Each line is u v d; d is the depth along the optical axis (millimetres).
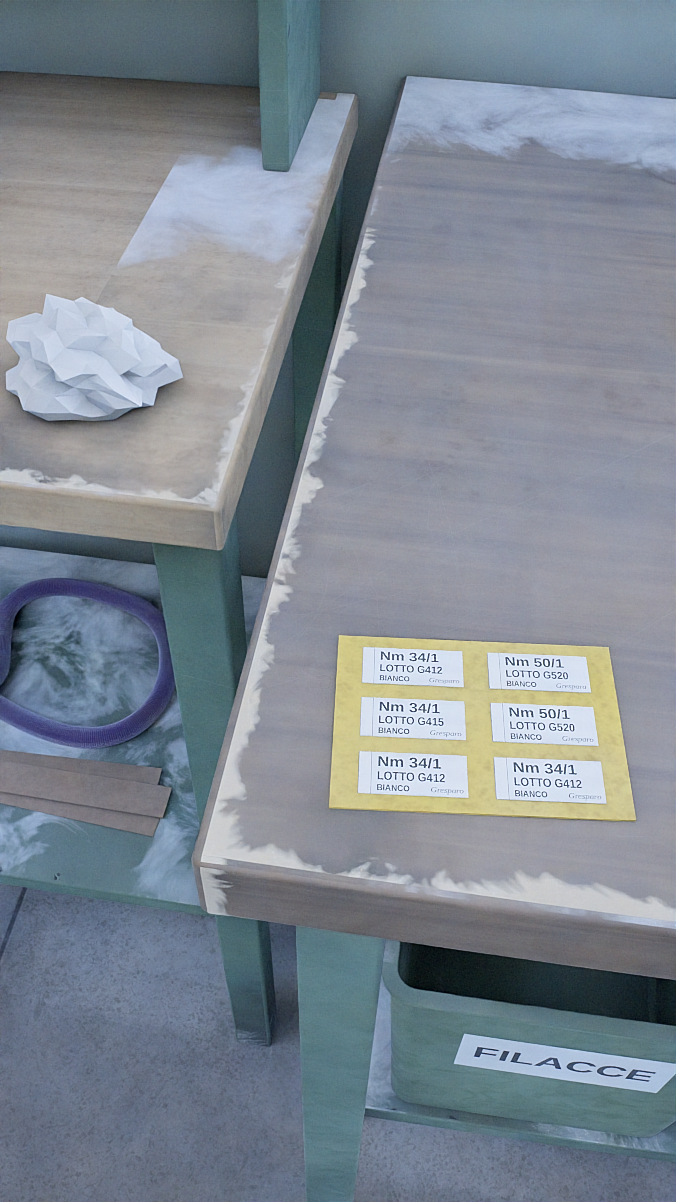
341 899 360
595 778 381
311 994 509
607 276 616
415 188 685
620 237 647
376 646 422
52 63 852
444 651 420
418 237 642
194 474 521
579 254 632
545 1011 702
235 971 1012
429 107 772
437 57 805
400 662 416
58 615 1195
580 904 349
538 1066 792
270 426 1107
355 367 550
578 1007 995
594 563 457
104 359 529
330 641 425
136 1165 1081
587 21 768
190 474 521
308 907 369
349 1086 609
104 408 539
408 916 362
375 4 782
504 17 775
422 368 550
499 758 386
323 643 424
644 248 639
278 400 1080
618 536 468
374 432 514
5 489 516
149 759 1068
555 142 736
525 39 785
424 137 737
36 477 518
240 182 729
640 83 795
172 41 825
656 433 518
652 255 633
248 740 392
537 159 717
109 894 971
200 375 576
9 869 982
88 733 1062
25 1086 1132
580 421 523
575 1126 919
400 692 407
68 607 1204
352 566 453
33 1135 1098
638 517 477
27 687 1126
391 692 407
